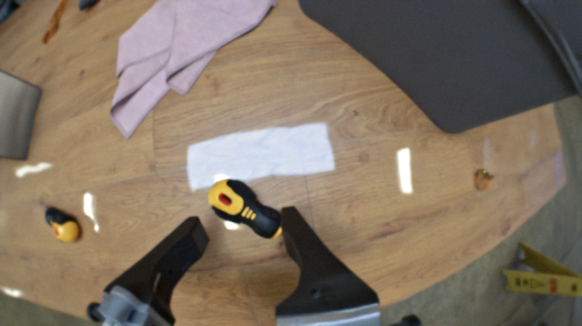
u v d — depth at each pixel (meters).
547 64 0.052
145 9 0.197
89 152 0.176
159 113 0.183
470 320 0.882
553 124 0.216
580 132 1.189
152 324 0.069
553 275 0.518
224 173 0.180
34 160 0.170
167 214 0.174
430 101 0.173
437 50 0.122
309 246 0.100
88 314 0.066
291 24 0.198
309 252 0.096
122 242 0.169
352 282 0.074
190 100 0.185
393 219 0.181
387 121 0.191
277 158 0.183
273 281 0.172
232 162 0.181
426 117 0.194
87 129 0.178
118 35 0.192
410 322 0.054
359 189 0.183
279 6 0.200
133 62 0.180
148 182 0.176
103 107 0.182
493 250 0.941
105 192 0.173
